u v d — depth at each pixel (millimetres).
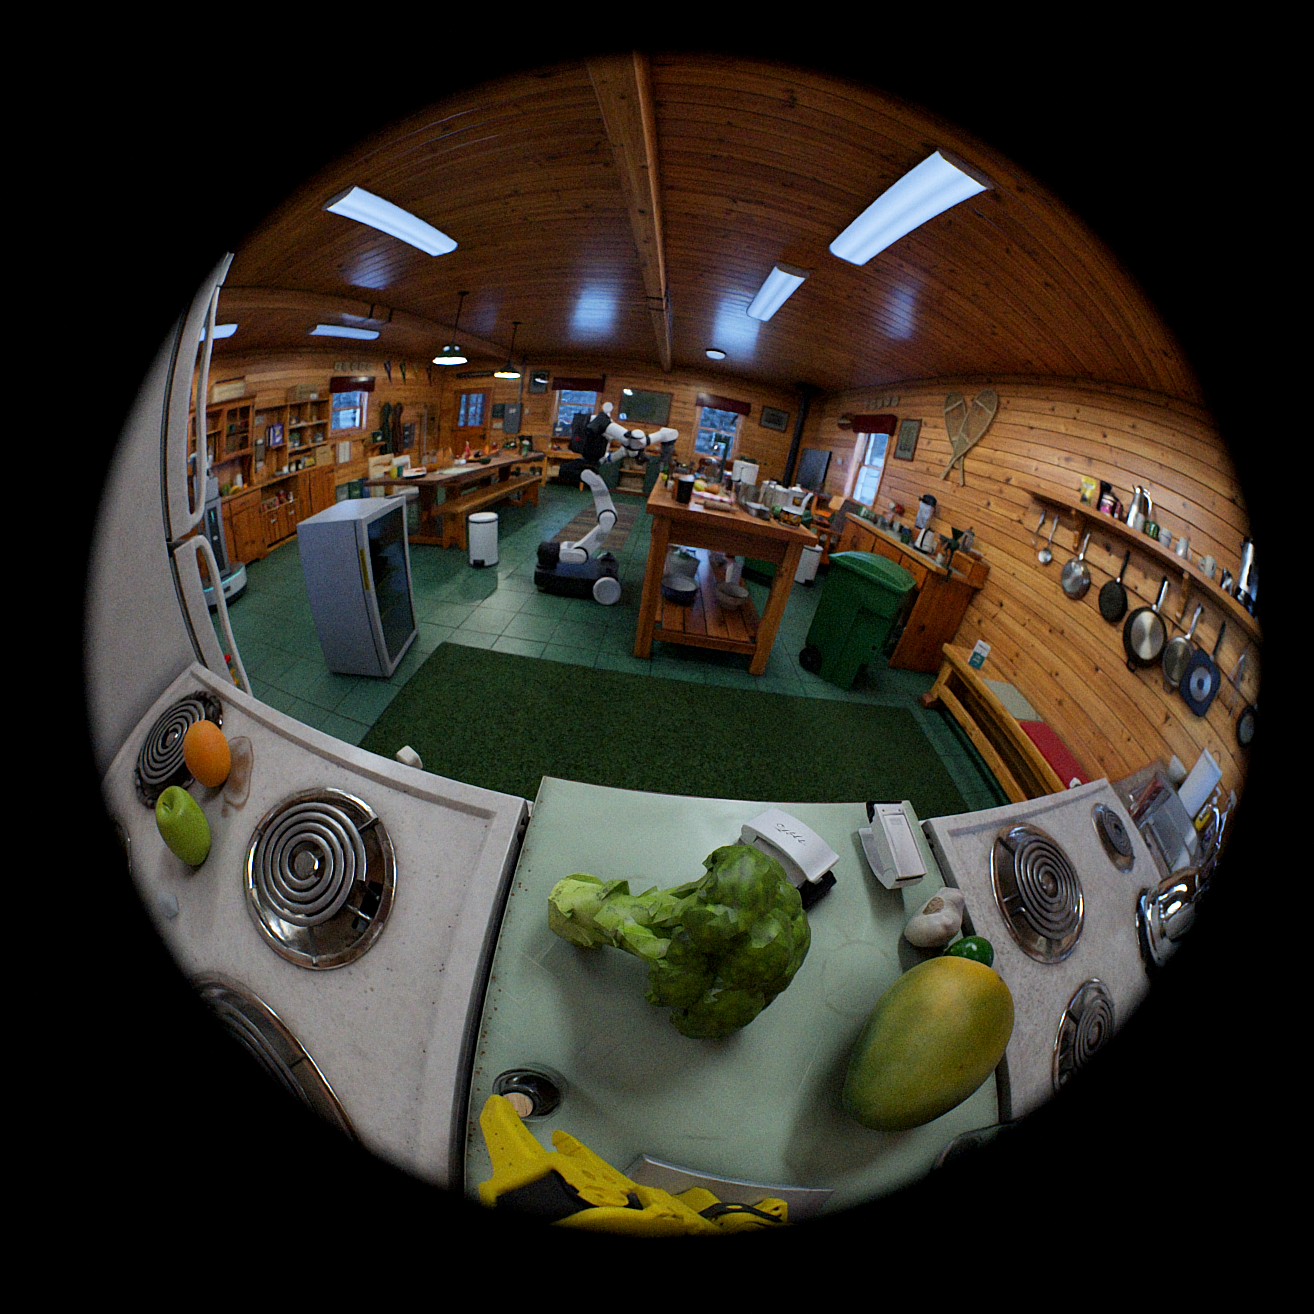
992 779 1674
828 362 3558
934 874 300
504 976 183
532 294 2506
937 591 2358
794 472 7009
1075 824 325
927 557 2400
